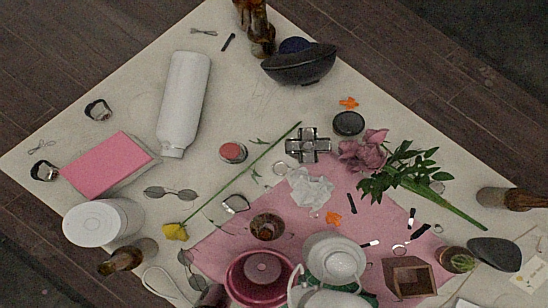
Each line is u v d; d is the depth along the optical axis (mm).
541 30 1933
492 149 1889
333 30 1940
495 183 1000
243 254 861
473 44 1928
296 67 883
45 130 1014
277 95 1020
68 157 1008
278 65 901
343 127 905
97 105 1019
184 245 988
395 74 1921
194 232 991
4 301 1832
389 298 976
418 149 975
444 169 1003
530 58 1922
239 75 1025
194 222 993
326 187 977
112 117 1016
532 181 1876
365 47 1933
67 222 848
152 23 1945
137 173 954
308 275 979
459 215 961
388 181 878
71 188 1001
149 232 991
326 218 979
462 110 1905
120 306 1832
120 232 856
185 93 937
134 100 1020
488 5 1944
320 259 834
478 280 980
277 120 1015
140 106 1018
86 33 1941
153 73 1026
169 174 1003
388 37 1937
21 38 1940
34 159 1007
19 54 1933
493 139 1894
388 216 993
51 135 1012
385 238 989
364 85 1022
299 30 1035
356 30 1940
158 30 1942
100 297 1836
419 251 986
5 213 1869
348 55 1930
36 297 1833
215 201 997
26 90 1918
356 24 1943
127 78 1025
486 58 1922
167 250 988
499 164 1883
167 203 997
